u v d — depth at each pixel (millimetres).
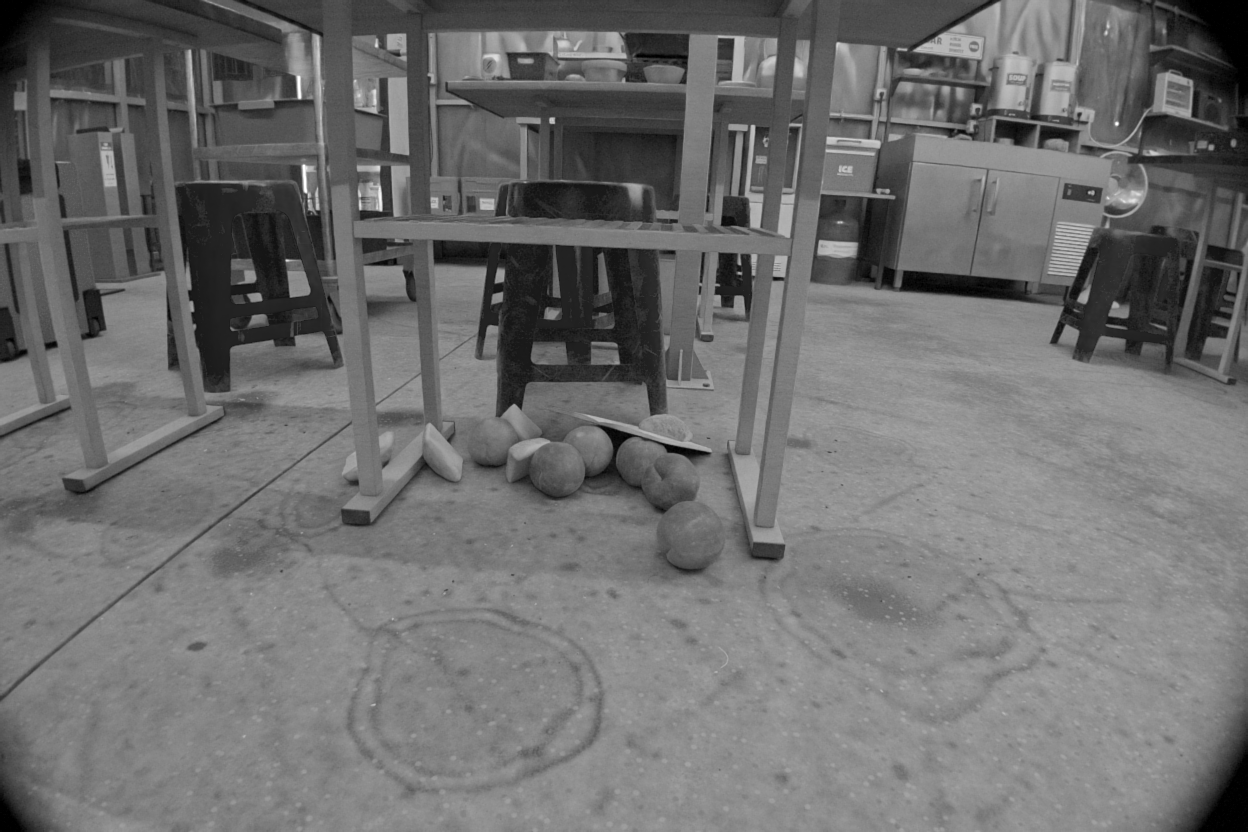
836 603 711
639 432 982
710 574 759
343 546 784
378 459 858
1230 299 3832
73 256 1704
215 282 1301
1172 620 669
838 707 558
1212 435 1335
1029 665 607
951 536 865
